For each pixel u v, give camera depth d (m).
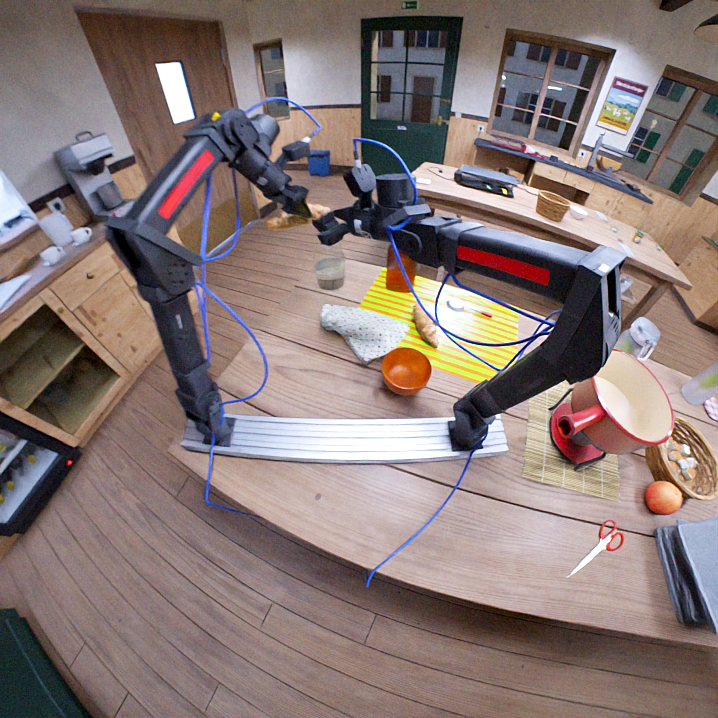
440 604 0.835
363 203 0.420
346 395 0.642
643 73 1.499
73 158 0.794
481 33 1.907
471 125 2.817
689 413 0.562
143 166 1.432
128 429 1.280
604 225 1.507
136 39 0.930
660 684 0.480
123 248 0.274
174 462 1.191
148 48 1.018
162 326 0.342
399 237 0.373
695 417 0.552
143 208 0.242
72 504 0.953
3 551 0.705
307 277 0.925
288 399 0.632
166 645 0.654
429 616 0.805
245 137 0.327
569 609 0.323
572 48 1.754
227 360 1.622
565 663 0.614
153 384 1.490
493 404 0.383
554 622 0.726
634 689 0.494
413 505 0.484
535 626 0.729
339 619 0.803
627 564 0.353
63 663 0.513
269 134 0.378
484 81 2.318
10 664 0.376
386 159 3.614
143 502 1.035
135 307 1.326
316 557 0.970
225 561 0.921
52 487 0.938
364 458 0.518
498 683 0.606
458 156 3.227
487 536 0.435
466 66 2.256
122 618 0.683
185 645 0.668
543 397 0.624
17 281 0.744
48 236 0.908
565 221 1.428
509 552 0.410
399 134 3.236
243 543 0.983
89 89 0.857
